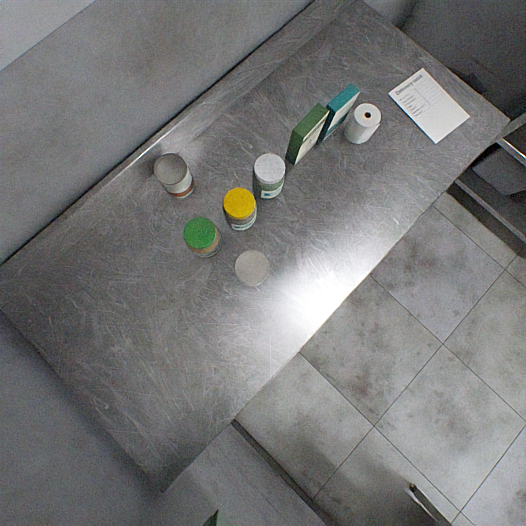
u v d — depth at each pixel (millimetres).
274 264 751
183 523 664
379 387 1517
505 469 1466
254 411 1480
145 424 679
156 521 610
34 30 376
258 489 1074
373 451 1464
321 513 1368
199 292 734
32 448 523
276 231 766
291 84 842
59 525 456
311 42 868
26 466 490
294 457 1449
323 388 1508
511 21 1226
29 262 666
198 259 748
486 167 1447
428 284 1616
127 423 678
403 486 1441
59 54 419
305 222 773
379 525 1408
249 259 652
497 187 1486
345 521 1407
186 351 710
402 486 1440
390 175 803
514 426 1503
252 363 709
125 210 764
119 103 562
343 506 1418
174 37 544
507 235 1678
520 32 1232
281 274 748
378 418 1491
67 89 465
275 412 1482
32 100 438
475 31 1352
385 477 1445
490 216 1694
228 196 656
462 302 1604
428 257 1642
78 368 695
